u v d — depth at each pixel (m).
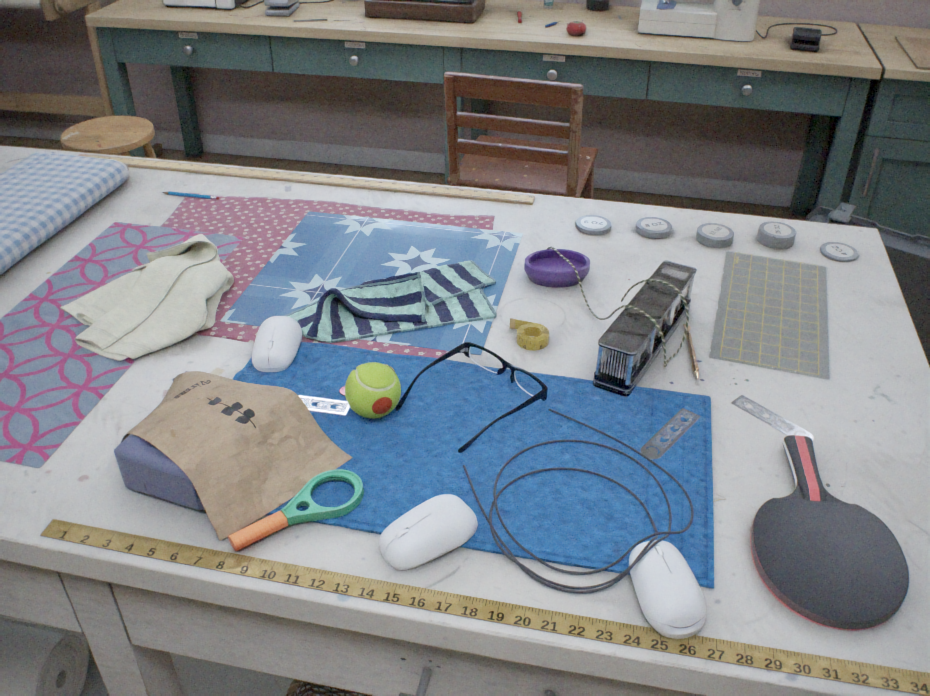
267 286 1.308
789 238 1.404
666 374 1.132
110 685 1.058
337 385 1.104
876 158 2.827
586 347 1.182
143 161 1.686
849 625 0.798
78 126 3.063
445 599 0.834
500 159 2.846
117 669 1.032
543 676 0.858
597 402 1.077
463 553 0.883
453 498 0.894
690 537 0.895
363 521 0.912
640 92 2.918
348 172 3.852
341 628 0.850
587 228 1.451
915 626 0.807
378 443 1.013
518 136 3.683
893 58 2.772
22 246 1.354
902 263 2.402
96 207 1.531
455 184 2.724
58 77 3.994
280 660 0.943
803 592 0.825
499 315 1.246
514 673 0.865
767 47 2.848
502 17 3.126
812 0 3.139
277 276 1.332
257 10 3.210
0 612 1.021
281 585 0.848
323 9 3.218
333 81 3.721
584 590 0.844
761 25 3.075
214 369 1.138
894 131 2.807
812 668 0.769
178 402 0.971
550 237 1.441
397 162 3.857
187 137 3.936
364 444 1.012
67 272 1.342
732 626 0.809
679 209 1.530
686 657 0.781
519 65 2.955
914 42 2.900
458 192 1.570
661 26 2.922
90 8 3.355
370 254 1.389
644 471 0.976
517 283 1.319
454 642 0.823
